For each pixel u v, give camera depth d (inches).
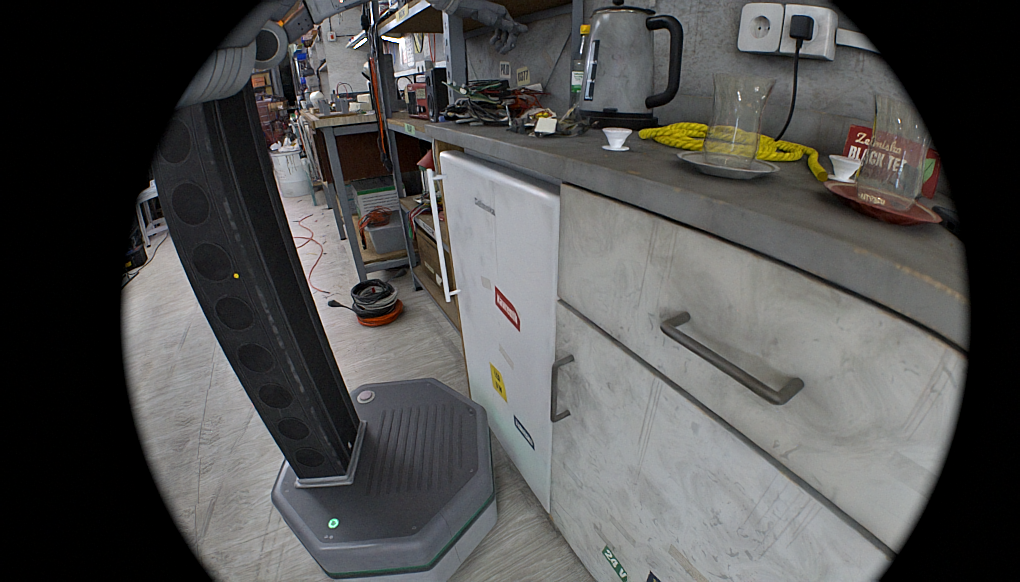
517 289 26.86
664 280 14.10
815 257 9.14
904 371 7.97
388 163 63.40
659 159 16.97
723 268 11.79
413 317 69.70
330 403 28.57
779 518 12.37
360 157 80.24
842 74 20.38
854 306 8.71
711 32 26.85
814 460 10.71
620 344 18.00
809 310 9.77
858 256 8.22
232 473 39.88
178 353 58.51
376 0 51.22
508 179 23.53
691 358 14.08
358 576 26.76
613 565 25.57
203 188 16.51
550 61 44.23
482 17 26.39
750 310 11.39
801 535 11.68
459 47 32.44
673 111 31.58
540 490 36.05
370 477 30.52
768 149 19.96
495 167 26.20
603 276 17.17
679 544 18.06
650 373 16.36
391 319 68.23
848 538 10.11
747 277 11.16
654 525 19.56
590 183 15.87
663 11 29.57
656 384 16.23
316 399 26.28
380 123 60.72
